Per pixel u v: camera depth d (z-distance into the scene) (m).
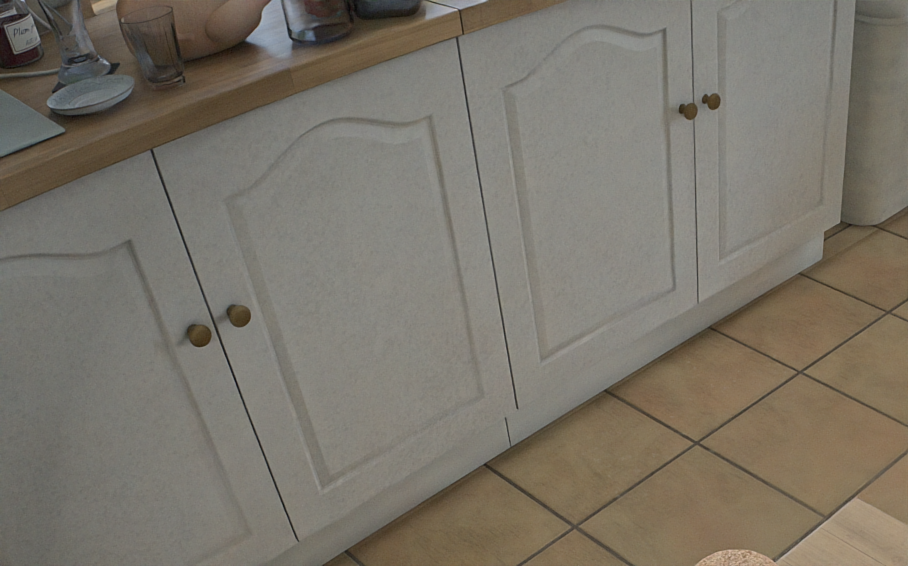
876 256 2.711
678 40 1.887
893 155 2.702
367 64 1.443
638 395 2.300
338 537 1.946
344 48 1.406
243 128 1.376
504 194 1.775
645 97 1.900
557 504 2.053
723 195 2.210
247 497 1.687
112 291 1.351
